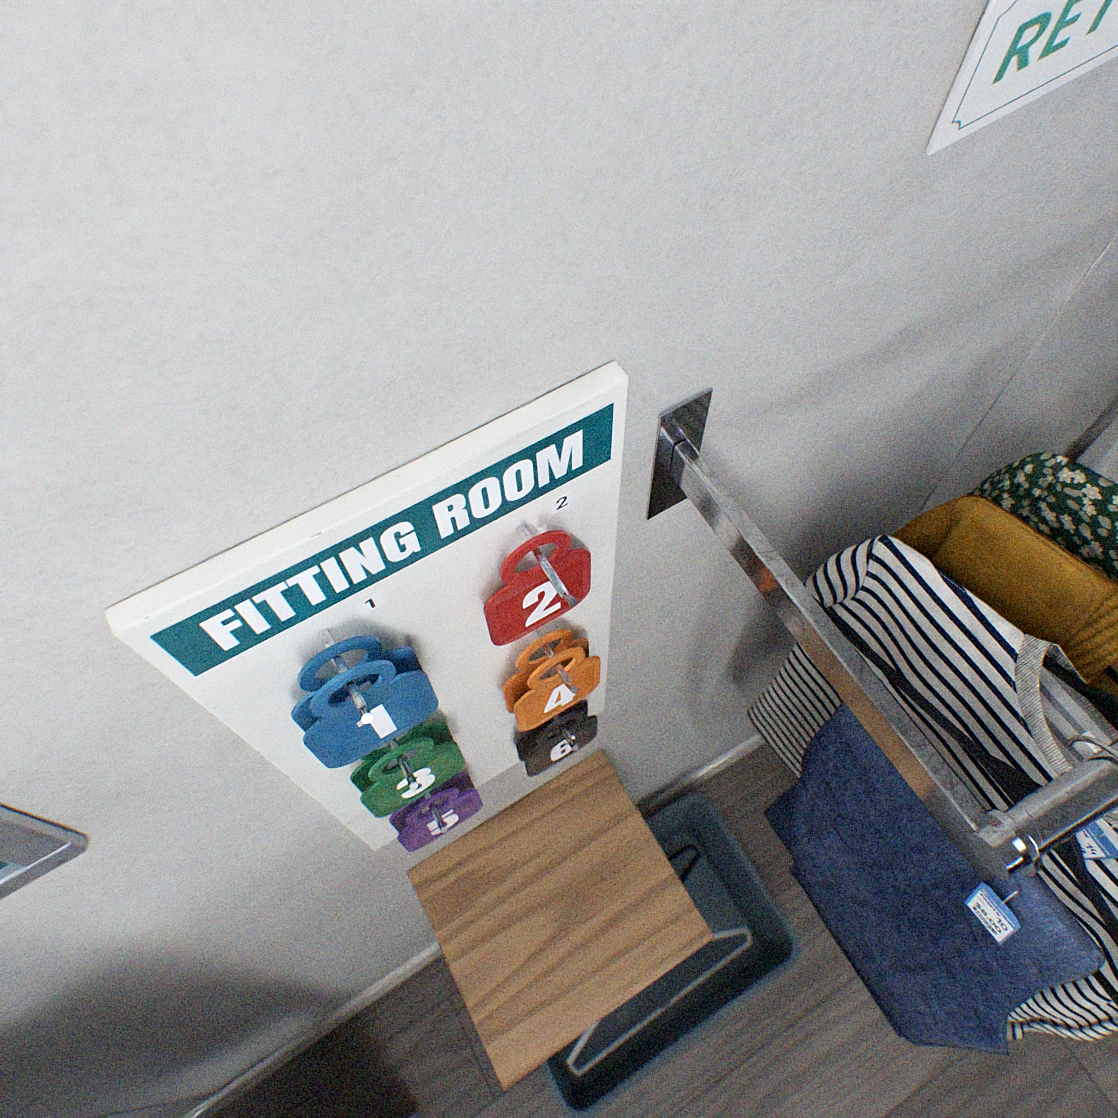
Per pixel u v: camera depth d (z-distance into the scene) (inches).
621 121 15.13
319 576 19.76
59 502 15.26
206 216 12.57
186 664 19.77
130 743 22.58
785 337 24.02
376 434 18.03
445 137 13.55
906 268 24.63
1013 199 24.82
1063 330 35.51
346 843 38.64
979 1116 69.81
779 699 45.70
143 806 25.66
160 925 33.97
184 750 24.34
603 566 28.05
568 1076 70.46
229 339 14.35
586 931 46.82
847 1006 72.50
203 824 28.88
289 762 26.95
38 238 11.73
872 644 34.73
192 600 18.07
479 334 17.31
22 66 10.28
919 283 25.76
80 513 15.68
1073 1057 71.38
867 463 35.97
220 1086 66.19
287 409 16.19
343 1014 69.36
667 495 27.63
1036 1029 41.22
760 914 70.97
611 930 46.83
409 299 15.64
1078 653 29.58
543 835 48.77
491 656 28.98
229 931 39.21
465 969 46.20
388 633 23.75
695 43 14.75
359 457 18.33
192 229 12.62
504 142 14.18
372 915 51.87
